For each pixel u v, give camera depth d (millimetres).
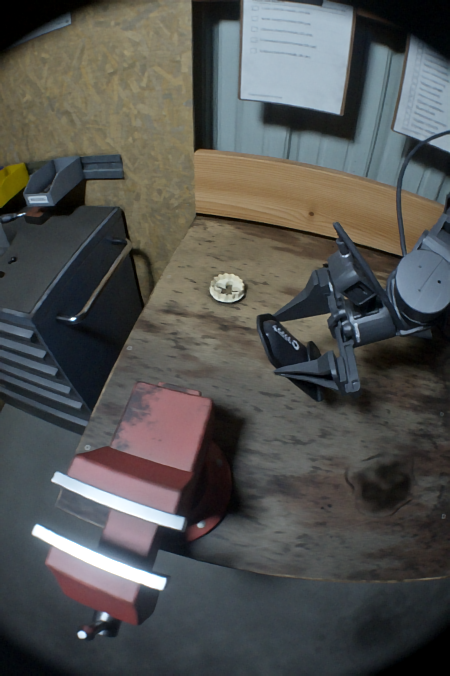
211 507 407
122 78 552
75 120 659
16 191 786
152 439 349
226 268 723
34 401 1102
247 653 846
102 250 829
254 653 844
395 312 281
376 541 387
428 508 408
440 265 244
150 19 413
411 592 941
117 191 840
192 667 798
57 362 734
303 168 670
